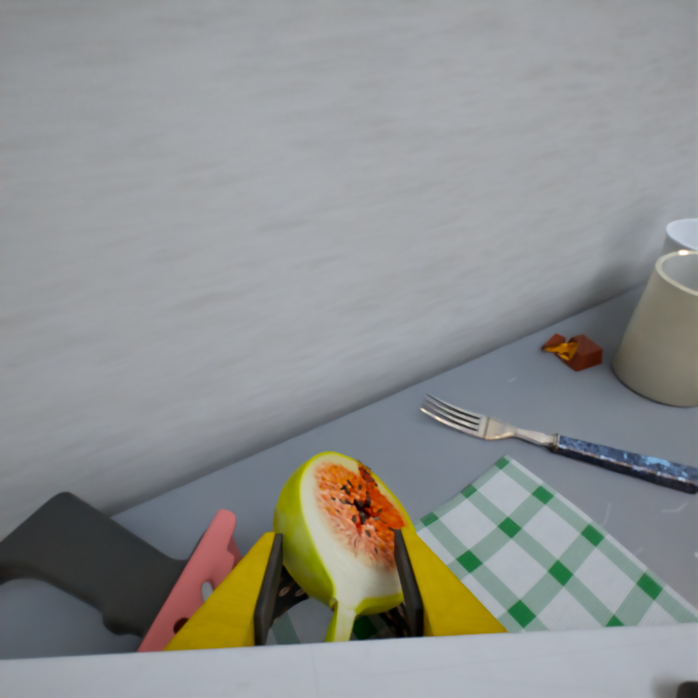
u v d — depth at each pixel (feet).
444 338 1.124
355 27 0.594
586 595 0.701
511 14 0.698
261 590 0.305
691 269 1.034
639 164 1.117
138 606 0.578
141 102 0.522
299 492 0.391
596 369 1.148
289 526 0.377
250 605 0.285
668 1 0.850
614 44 0.843
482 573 0.734
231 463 0.985
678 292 0.892
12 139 0.483
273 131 0.618
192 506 0.860
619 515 0.814
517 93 0.794
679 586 0.710
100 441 0.772
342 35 0.591
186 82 0.533
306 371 0.935
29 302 0.586
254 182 0.645
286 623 0.682
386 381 1.104
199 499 0.872
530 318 1.289
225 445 0.941
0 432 0.670
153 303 0.674
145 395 0.764
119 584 0.601
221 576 0.551
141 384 0.747
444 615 0.274
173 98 0.536
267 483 0.897
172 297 0.684
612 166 1.064
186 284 0.684
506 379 1.129
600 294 1.430
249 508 0.852
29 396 0.660
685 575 0.723
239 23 0.526
